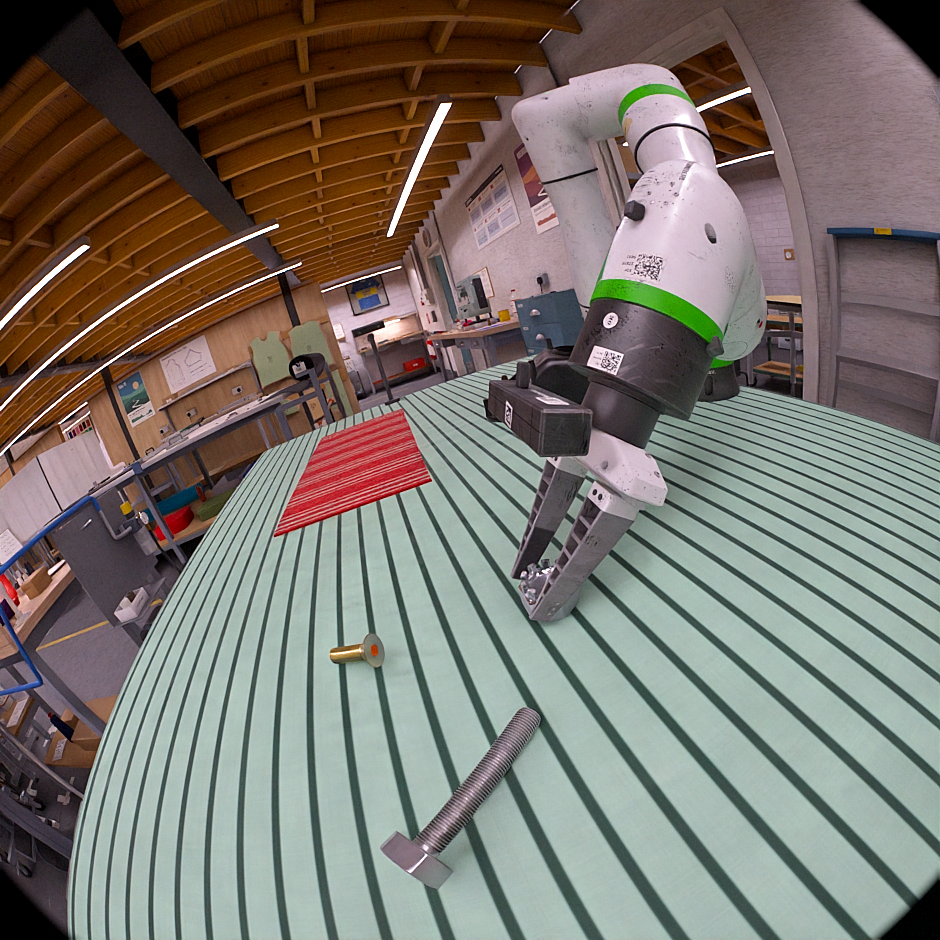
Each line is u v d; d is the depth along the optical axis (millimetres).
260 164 1553
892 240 443
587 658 250
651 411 232
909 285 459
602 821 139
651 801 140
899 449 292
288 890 112
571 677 239
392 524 521
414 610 350
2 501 1719
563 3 741
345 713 251
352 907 107
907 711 89
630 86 290
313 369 2190
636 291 198
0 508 1706
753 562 269
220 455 4541
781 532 284
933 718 69
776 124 557
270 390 4515
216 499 2502
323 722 244
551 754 189
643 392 210
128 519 772
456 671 272
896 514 221
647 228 188
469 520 477
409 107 1561
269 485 877
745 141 2040
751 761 134
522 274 2777
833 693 138
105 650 1474
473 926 95
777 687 166
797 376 2100
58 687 438
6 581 528
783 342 3309
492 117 1842
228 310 5188
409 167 2099
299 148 1582
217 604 433
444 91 1416
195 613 422
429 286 5564
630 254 199
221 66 675
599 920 85
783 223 2668
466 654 286
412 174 2174
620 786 156
